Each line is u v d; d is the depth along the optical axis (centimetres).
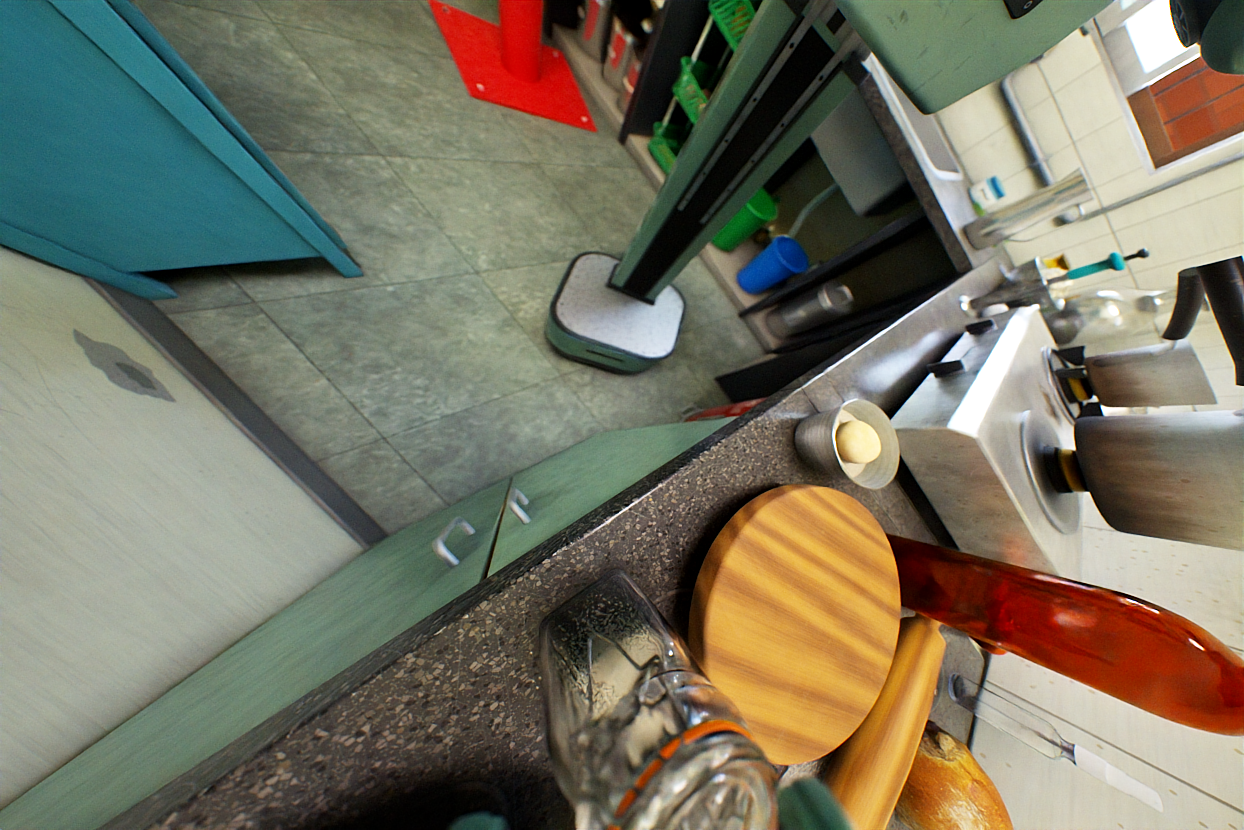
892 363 42.7
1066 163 87.3
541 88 120.5
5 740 20.3
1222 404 58.4
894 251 128.1
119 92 36.0
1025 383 38.5
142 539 33.9
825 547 21.7
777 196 138.9
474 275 93.8
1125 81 78.8
